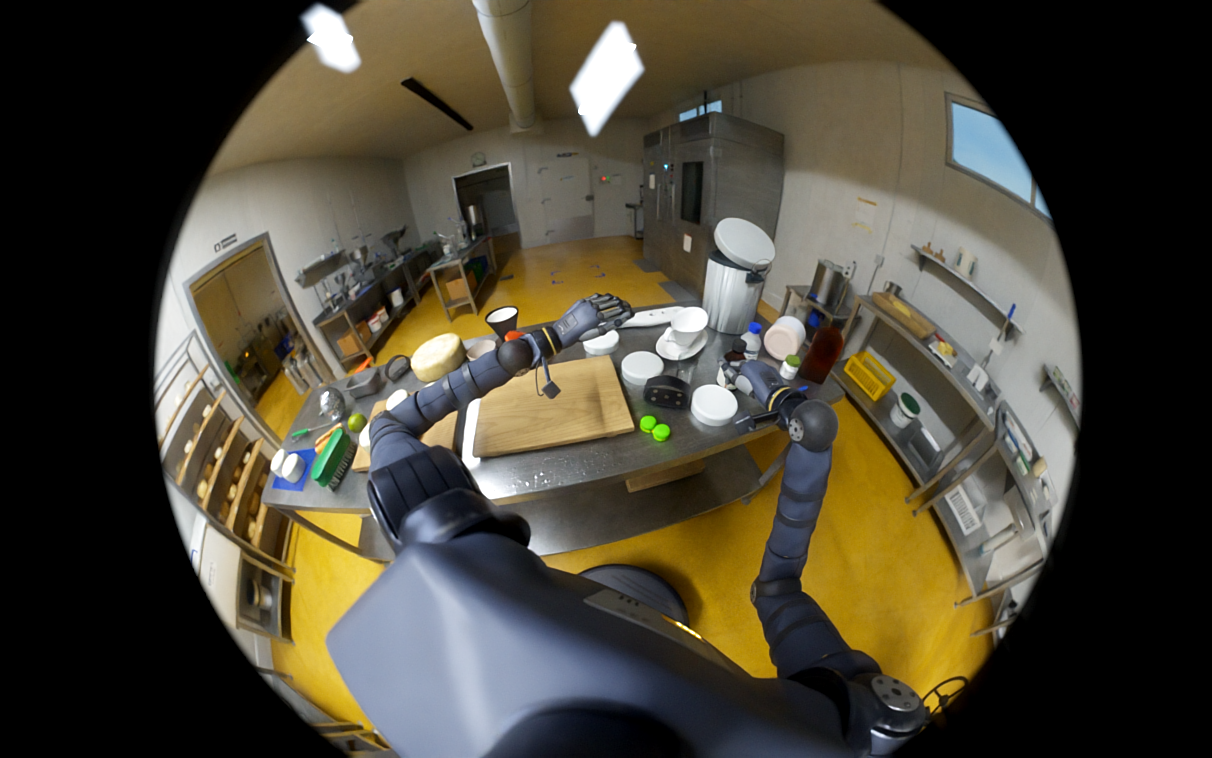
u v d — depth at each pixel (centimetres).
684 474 109.3
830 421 25.2
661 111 345.0
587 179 482.9
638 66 159.0
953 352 77.3
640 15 58.5
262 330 196.9
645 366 68.0
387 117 119.4
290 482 35.7
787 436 151.6
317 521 89.5
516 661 5.8
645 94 256.5
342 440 45.5
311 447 47.8
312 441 49.8
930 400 109.3
